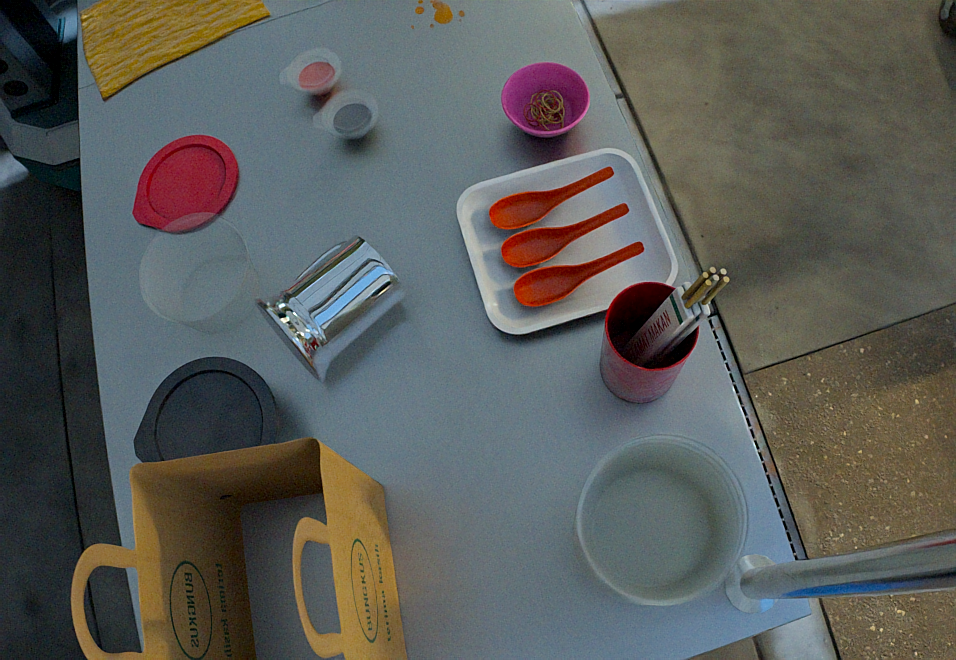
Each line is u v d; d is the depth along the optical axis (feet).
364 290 2.656
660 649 2.463
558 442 2.708
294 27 3.373
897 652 4.841
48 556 5.510
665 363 2.748
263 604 2.605
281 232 3.046
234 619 2.449
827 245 5.809
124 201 3.160
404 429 2.764
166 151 3.192
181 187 3.147
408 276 2.944
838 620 4.956
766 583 2.162
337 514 2.011
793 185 5.988
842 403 5.424
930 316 5.565
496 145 3.091
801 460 5.325
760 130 6.163
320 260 2.949
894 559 1.301
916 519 5.114
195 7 3.458
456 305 2.893
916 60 6.288
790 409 5.445
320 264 2.703
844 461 5.294
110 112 3.321
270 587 2.623
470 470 2.701
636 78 6.399
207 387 2.684
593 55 3.196
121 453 2.814
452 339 2.854
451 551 2.619
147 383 2.894
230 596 2.461
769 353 5.585
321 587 2.611
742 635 2.452
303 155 3.150
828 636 4.933
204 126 3.242
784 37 6.441
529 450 2.707
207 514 2.424
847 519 5.166
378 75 3.246
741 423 2.675
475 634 2.526
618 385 2.601
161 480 2.145
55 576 5.457
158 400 2.666
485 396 2.779
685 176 6.079
